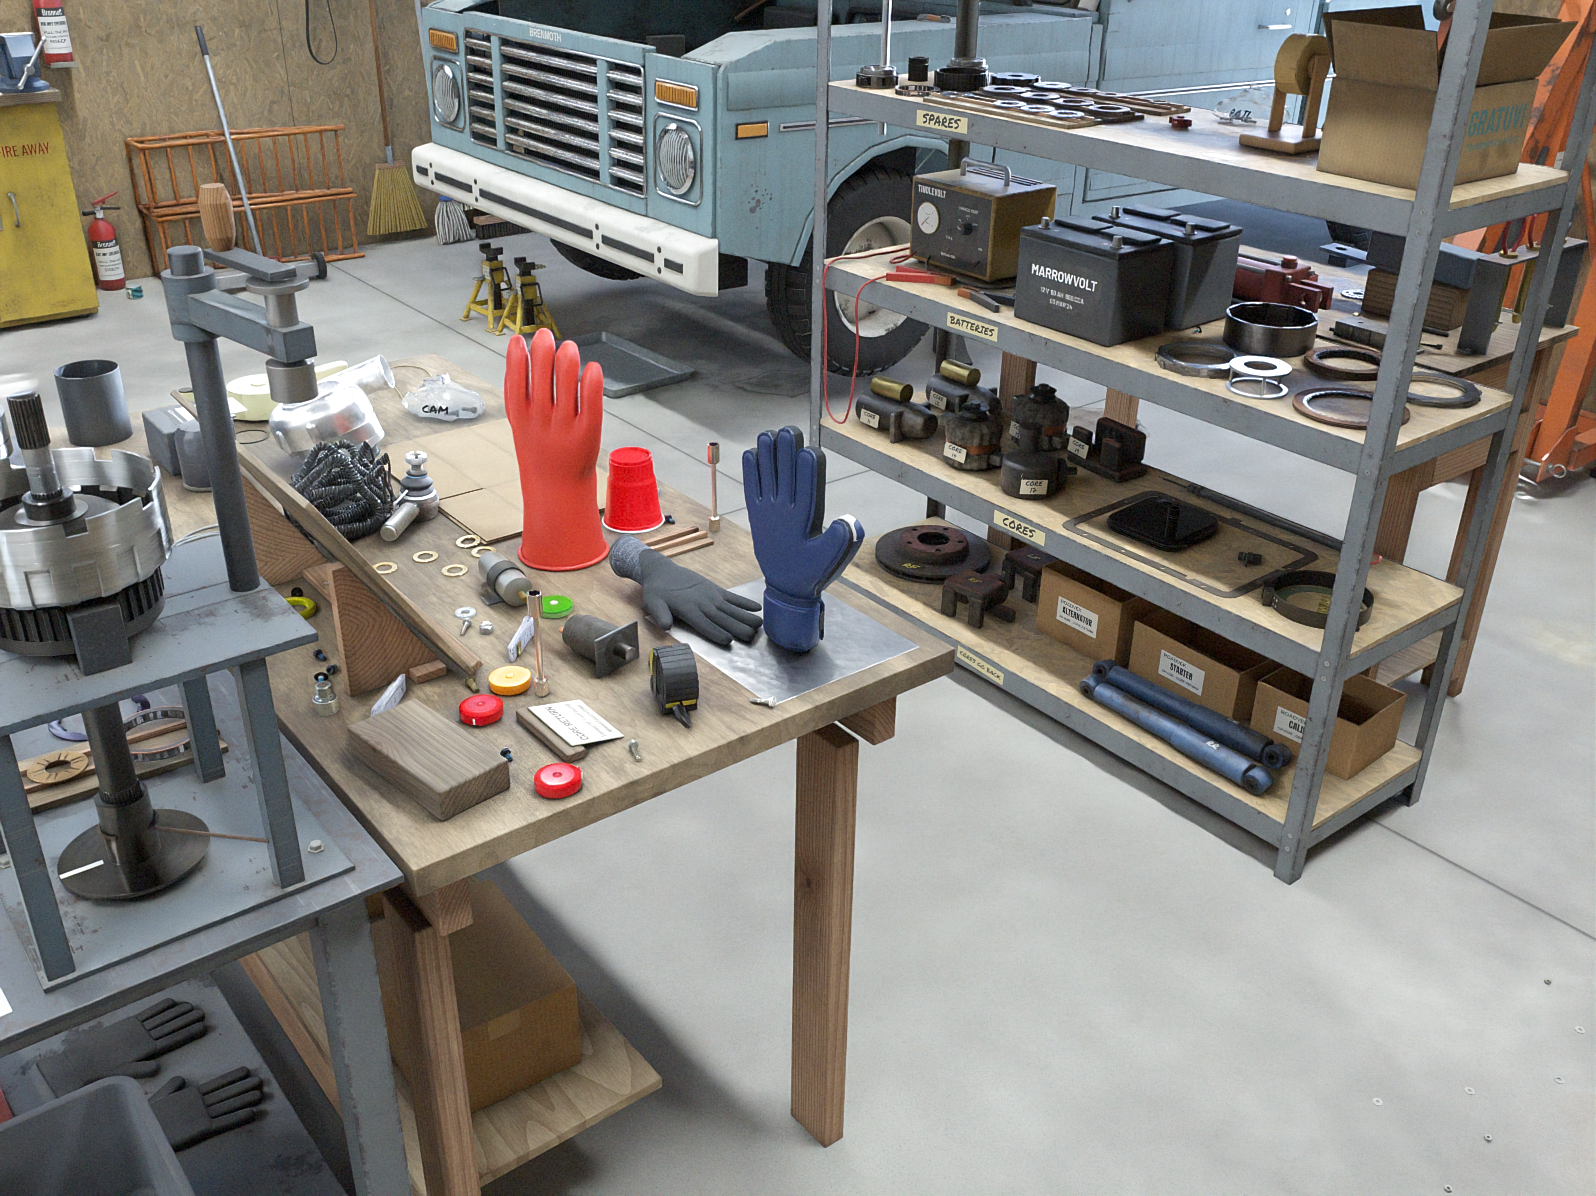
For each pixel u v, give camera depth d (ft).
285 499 5.727
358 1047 5.014
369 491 6.805
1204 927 8.831
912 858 9.387
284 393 3.884
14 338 18.652
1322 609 9.025
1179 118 9.141
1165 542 9.686
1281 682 10.084
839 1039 6.999
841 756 6.203
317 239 22.631
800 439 5.675
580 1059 6.813
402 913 5.184
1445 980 8.449
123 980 4.273
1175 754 9.803
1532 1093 7.689
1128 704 10.099
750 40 14.239
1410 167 7.530
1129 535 9.886
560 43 15.770
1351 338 9.617
